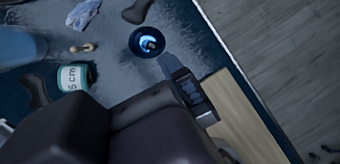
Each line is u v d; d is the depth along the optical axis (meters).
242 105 0.467
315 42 1.535
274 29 1.447
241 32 1.412
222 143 0.454
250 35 1.430
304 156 1.864
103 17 0.375
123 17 0.380
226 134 0.483
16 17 0.352
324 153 1.896
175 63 0.116
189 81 0.099
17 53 0.279
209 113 0.100
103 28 0.381
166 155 0.055
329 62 1.609
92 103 0.078
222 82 0.441
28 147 0.055
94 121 0.071
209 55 0.432
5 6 0.344
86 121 0.067
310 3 1.436
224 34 1.395
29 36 0.321
